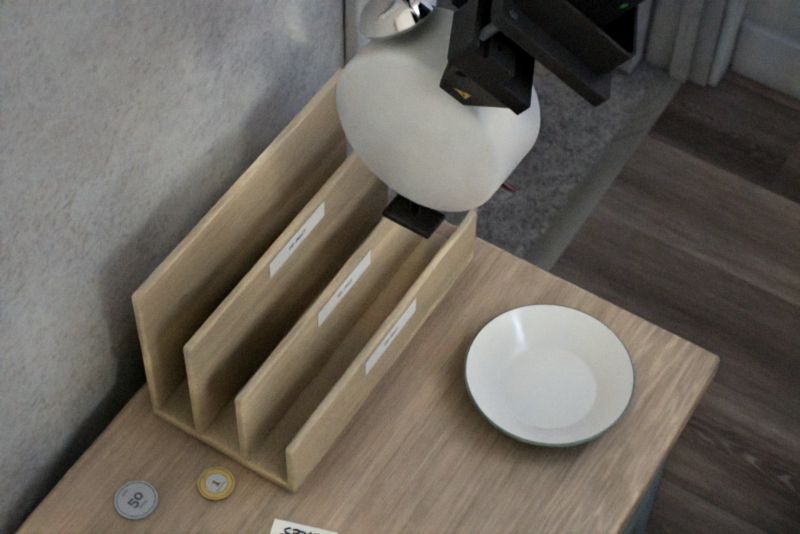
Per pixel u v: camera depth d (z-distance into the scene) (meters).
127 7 0.828
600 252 2.103
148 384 0.958
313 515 0.944
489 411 0.969
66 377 0.950
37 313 0.886
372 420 0.987
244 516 0.942
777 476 1.895
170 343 0.949
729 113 2.270
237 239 0.968
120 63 0.847
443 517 0.946
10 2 0.737
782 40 2.231
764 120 2.263
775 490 1.883
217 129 0.982
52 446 0.973
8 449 0.925
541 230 2.124
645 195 2.168
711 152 2.222
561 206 2.151
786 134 2.248
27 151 0.805
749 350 2.010
